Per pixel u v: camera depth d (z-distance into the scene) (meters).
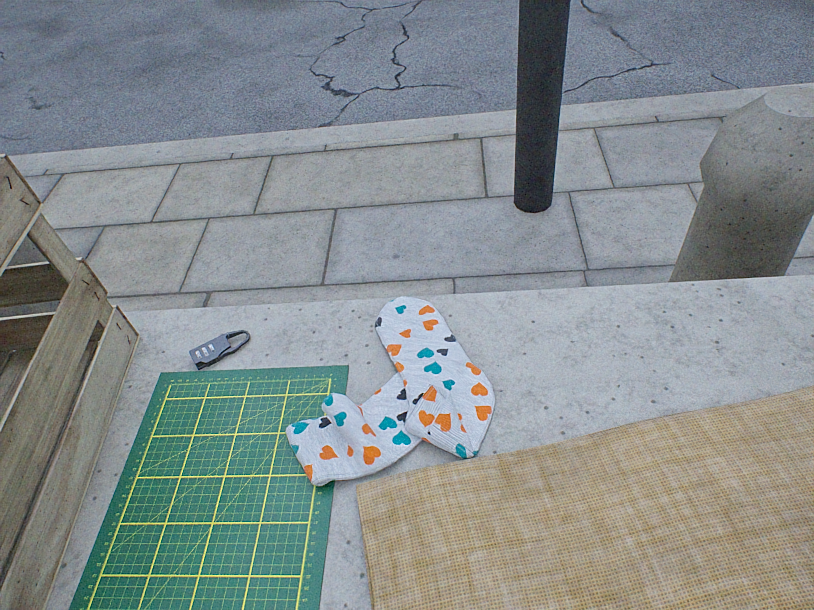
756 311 0.669
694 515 0.507
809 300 0.670
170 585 0.540
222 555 0.552
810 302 0.668
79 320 0.639
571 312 0.702
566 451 0.564
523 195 2.014
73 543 0.582
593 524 0.513
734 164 0.978
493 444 0.597
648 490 0.528
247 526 0.569
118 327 0.715
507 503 0.536
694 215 1.156
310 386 0.674
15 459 0.521
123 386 0.712
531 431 0.602
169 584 0.540
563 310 0.706
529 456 0.566
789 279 0.694
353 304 0.757
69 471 0.593
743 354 0.632
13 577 0.505
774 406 0.567
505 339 0.687
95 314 0.670
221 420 0.657
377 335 0.716
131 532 0.580
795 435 0.544
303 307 0.764
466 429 0.604
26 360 0.756
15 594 0.505
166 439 0.649
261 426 0.645
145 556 0.561
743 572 0.472
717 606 0.459
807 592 0.458
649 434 0.565
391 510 0.546
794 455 0.531
